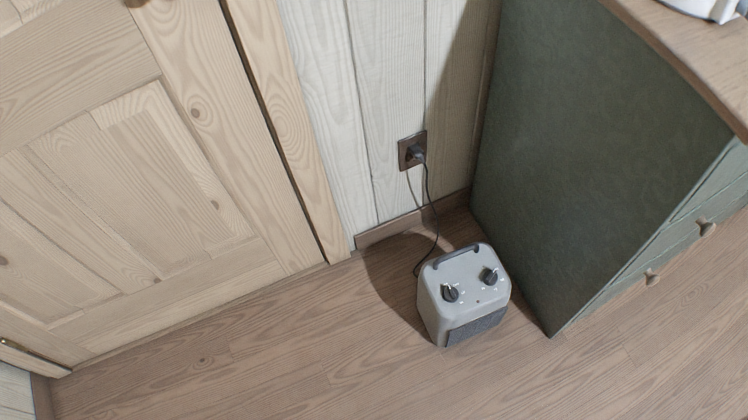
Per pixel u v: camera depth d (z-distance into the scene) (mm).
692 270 1177
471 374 1088
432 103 916
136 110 622
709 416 953
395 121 912
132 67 560
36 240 715
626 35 500
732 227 1235
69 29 469
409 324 1167
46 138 578
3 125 510
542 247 969
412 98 877
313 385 1096
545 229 925
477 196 1224
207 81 640
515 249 1117
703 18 453
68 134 593
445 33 772
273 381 1105
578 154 711
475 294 945
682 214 587
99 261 838
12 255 703
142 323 1104
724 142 418
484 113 1024
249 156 808
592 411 1010
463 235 1291
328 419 1050
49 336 954
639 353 1072
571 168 746
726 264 1173
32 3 421
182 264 995
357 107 832
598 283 797
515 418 1022
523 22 698
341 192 1031
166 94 634
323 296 1221
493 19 790
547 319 1087
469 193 1297
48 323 928
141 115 633
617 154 615
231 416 1060
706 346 1055
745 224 1236
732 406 953
